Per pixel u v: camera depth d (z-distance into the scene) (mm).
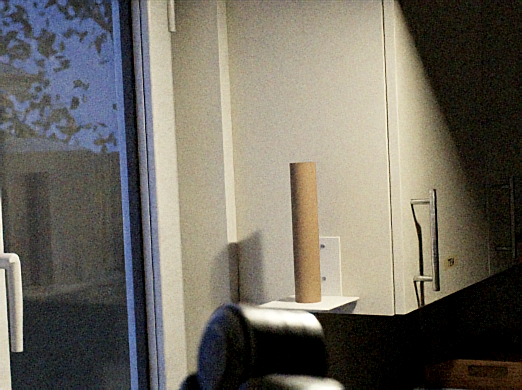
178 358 1788
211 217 1812
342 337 2195
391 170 1679
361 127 1697
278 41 1761
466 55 1991
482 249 2060
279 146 1773
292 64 1751
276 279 1792
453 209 1906
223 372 564
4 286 1415
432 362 2227
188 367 1855
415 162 1736
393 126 1673
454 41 1928
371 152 1692
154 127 1739
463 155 1964
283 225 1778
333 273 1733
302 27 1738
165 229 1760
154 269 1756
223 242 1804
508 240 2228
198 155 1817
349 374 2223
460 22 1962
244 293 1824
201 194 1819
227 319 575
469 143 1998
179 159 1837
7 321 1421
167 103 1772
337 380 2169
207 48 1795
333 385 552
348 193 1716
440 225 1841
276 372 563
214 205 1808
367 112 1691
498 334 2495
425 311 2619
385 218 1687
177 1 1818
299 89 1748
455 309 2807
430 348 2674
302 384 539
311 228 1663
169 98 1778
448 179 1884
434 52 1829
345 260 1726
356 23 1690
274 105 1772
